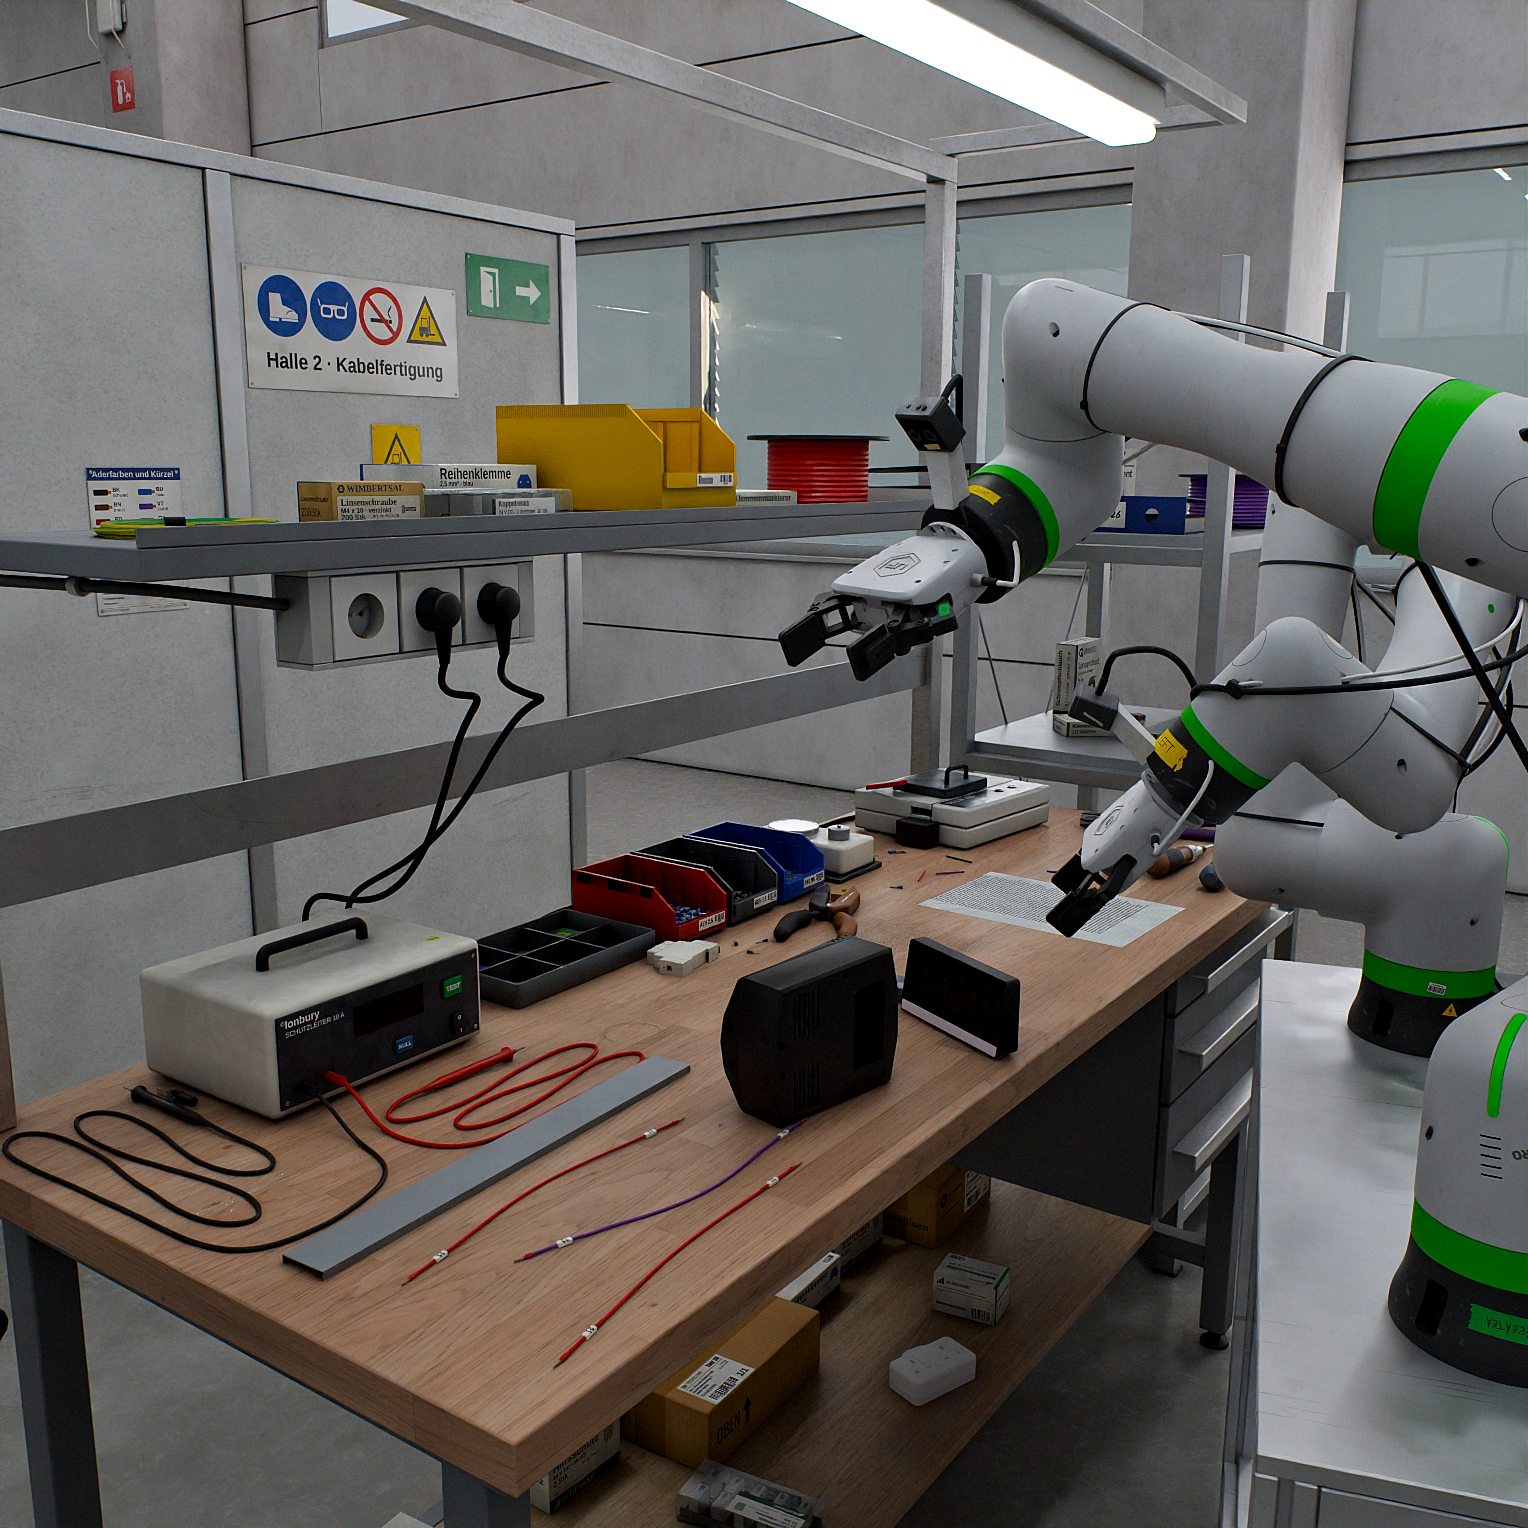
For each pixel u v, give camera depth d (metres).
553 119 7.076
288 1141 1.309
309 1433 2.284
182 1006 1.386
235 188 3.162
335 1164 1.267
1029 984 1.715
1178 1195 2.115
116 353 2.990
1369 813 1.363
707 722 2.127
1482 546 0.982
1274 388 1.082
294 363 3.334
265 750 3.388
